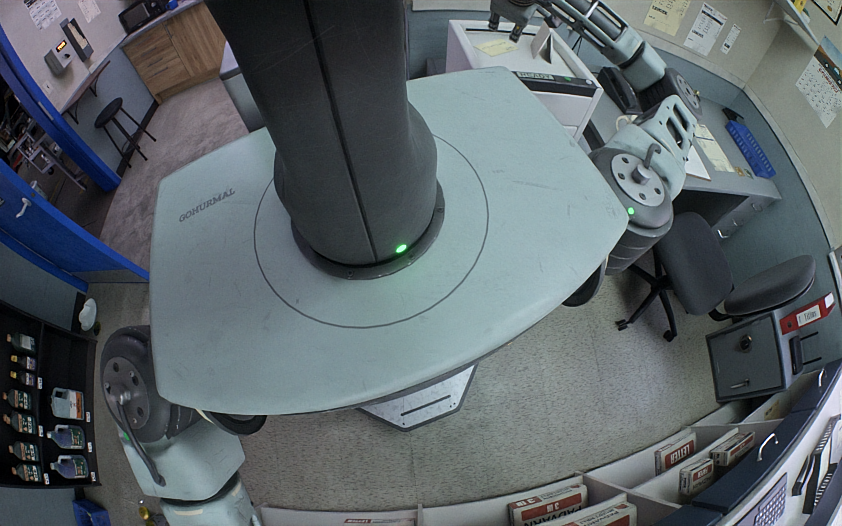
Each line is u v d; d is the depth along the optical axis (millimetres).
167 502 160
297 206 100
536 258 144
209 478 175
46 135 1069
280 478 1124
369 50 51
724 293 906
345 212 100
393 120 72
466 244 147
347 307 137
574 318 1368
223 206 159
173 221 158
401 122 75
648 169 202
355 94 60
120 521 900
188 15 1491
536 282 139
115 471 1031
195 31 1664
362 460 1165
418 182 105
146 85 1925
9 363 611
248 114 185
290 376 126
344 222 105
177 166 1813
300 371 126
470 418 1225
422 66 1059
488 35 776
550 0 312
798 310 663
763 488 277
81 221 1716
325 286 140
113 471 1029
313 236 122
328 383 125
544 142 172
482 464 1150
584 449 1144
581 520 687
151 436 159
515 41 535
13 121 2279
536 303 136
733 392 1015
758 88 737
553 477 1108
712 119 953
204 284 142
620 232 150
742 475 385
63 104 972
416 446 1186
